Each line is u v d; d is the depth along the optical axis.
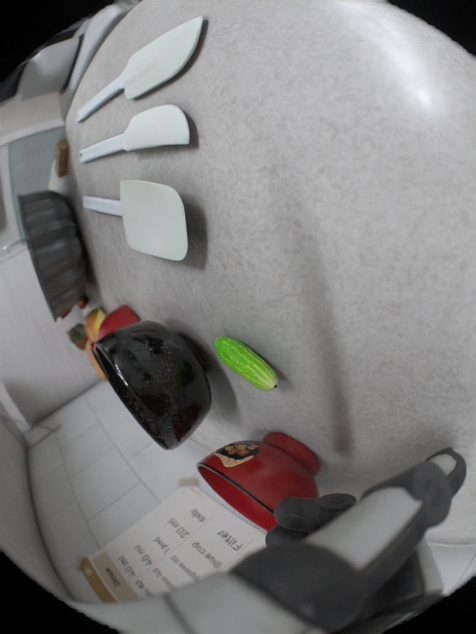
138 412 0.250
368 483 0.168
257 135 0.103
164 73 0.102
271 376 0.153
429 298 0.089
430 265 0.083
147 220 0.173
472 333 0.080
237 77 0.089
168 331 0.204
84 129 0.209
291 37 0.061
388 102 0.061
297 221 0.114
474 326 0.078
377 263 0.099
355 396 0.139
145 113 0.126
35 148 0.867
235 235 0.143
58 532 0.236
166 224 0.160
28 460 0.444
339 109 0.074
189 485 0.347
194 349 0.233
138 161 0.169
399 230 0.086
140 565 0.202
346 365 0.134
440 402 0.102
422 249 0.083
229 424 0.280
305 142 0.091
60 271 0.316
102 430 0.536
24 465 0.396
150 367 0.172
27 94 0.171
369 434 0.145
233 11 0.059
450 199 0.066
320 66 0.066
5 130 1.171
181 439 0.188
